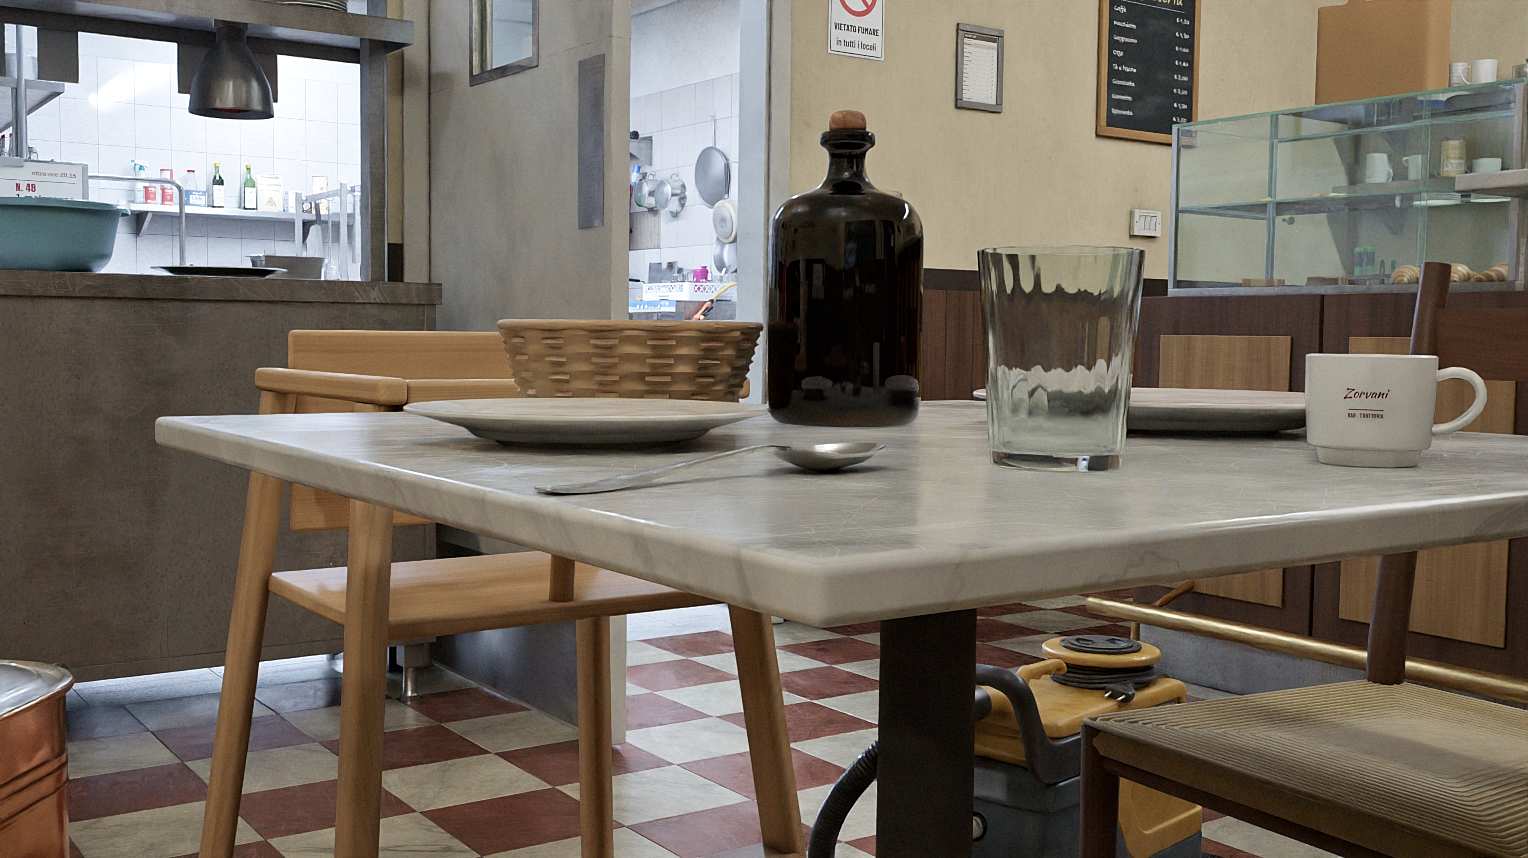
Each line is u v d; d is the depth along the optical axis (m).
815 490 0.590
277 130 9.265
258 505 1.442
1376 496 0.594
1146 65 4.857
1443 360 1.490
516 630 3.156
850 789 1.712
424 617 1.257
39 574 2.753
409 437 0.853
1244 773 1.184
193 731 2.959
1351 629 3.109
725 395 1.016
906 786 0.916
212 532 2.928
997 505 0.546
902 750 0.916
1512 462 0.770
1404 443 0.721
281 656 3.021
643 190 9.648
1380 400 0.719
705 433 0.827
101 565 2.814
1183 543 0.495
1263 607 3.285
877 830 0.940
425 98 3.454
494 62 10.067
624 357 0.978
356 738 1.190
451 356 1.550
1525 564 2.805
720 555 0.446
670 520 0.491
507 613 1.298
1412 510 0.573
